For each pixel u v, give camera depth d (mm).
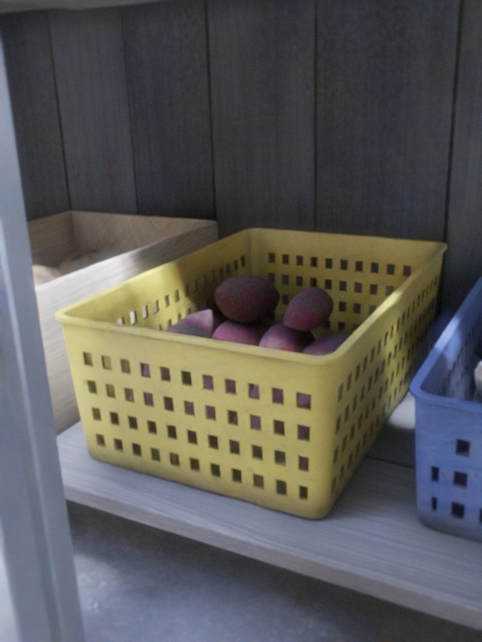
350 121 947
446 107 884
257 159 1032
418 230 952
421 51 876
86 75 1126
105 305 702
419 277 755
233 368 563
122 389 633
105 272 781
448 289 960
